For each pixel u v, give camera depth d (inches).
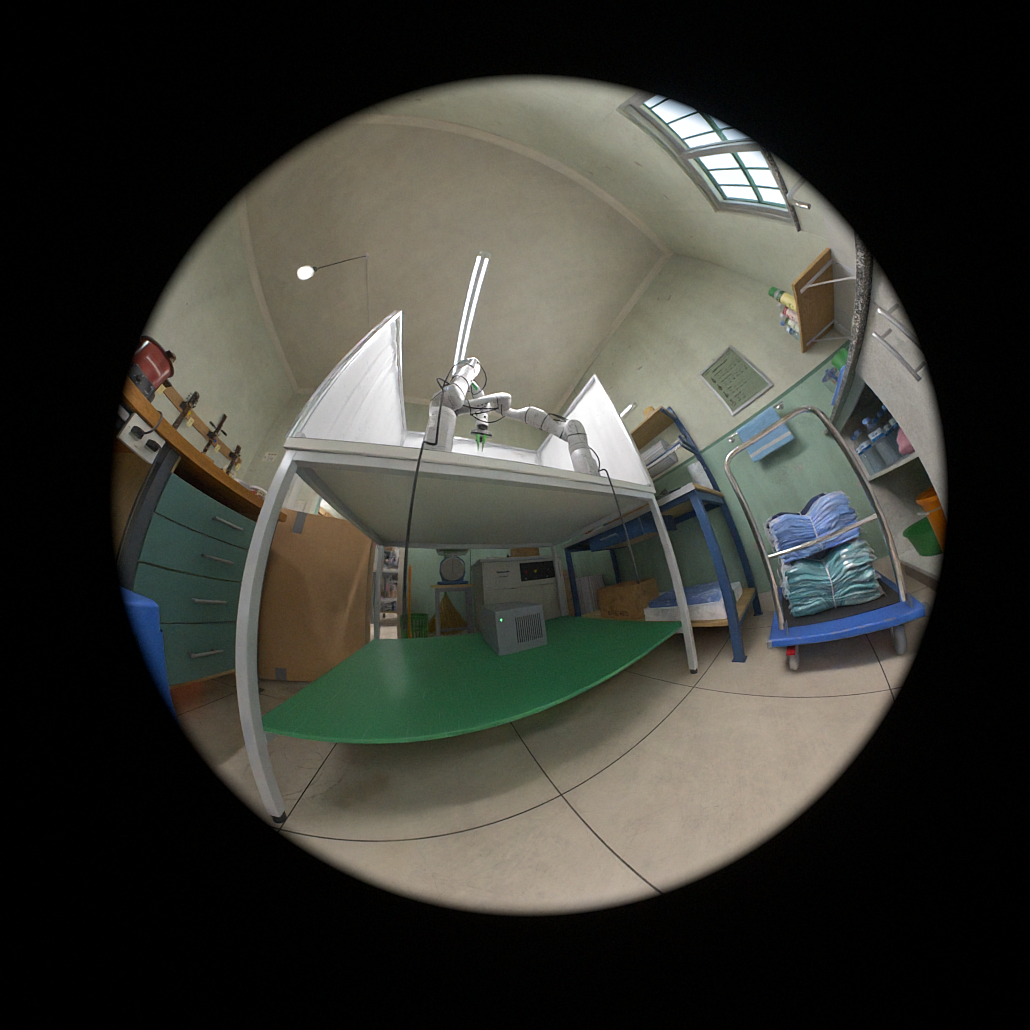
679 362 49.32
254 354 33.72
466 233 37.28
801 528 13.74
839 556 8.60
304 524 29.20
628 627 30.30
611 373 79.82
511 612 30.58
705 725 9.64
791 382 21.56
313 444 12.57
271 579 20.66
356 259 33.27
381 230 28.01
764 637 18.03
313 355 58.03
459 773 9.32
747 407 32.55
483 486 23.61
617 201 26.53
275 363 47.31
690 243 27.40
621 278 54.38
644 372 63.07
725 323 32.78
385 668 18.86
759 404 29.64
